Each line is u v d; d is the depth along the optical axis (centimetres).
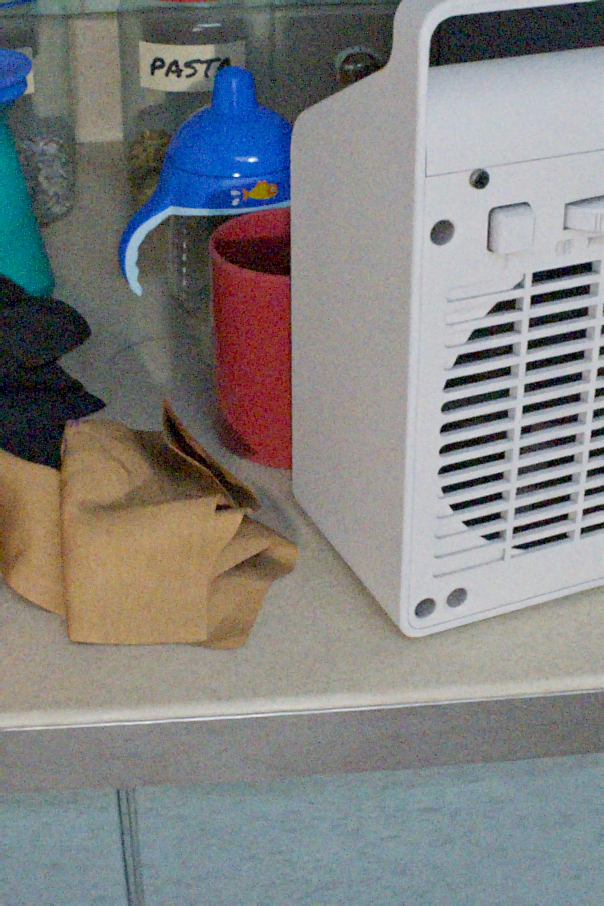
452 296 55.6
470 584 62.3
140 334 85.8
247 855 67.4
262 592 64.0
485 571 62.3
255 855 67.4
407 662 61.7
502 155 53.5
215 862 67.4
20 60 83.6
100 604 62.3
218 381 74.0
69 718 59.1
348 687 60.4
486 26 71.1
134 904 70.9
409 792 66.4
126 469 65.9
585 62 55.0
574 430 60.7
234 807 65.9
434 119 52.2
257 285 69.3
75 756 59.8
